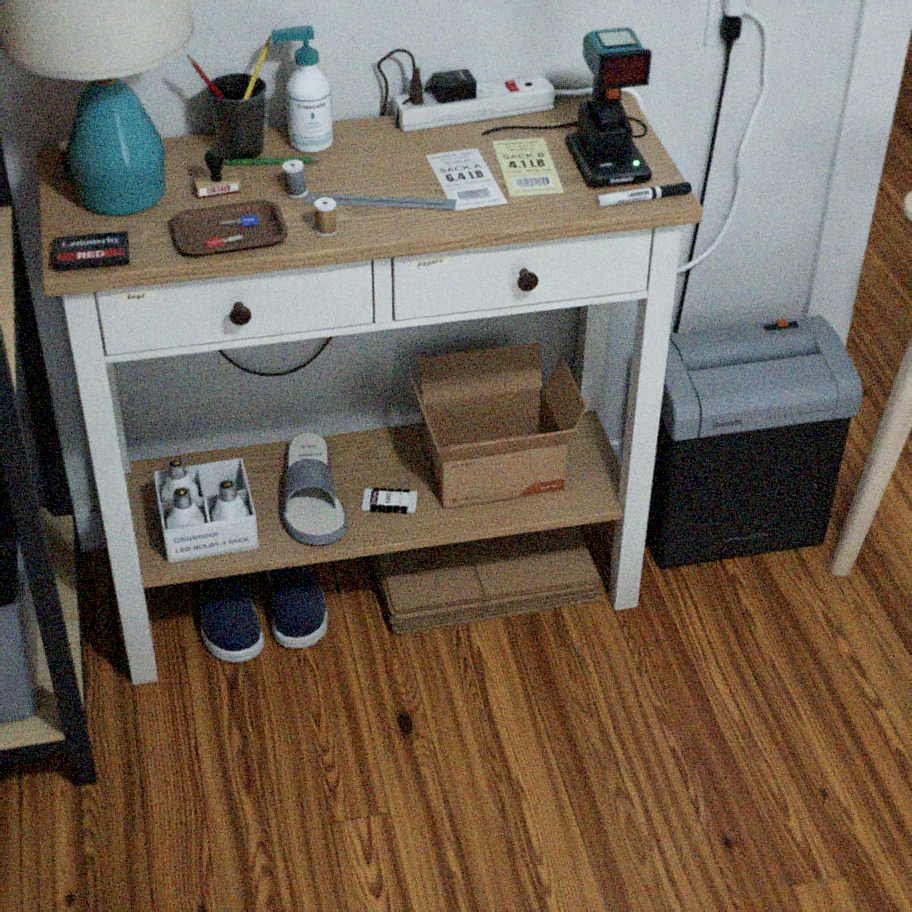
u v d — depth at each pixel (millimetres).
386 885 2287
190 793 2406
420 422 2785
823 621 2686
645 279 2262
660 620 2685
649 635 2659
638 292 2277
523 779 2431
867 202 2665
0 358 1895
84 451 2668
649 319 2311
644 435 2455
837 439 2661
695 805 2398
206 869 2304
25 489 2029
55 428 2570
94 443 2239
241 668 2595
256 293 2137
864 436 3054
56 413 2606
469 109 2338
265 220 2140
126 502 2319
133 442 2678
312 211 2166
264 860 2317
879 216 3646
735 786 2425
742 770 2448
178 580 2454
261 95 2208
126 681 2572
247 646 2587
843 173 2616
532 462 2541
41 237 2113
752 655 2627
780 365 2614
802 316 2818
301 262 2097
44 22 1914
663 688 2571
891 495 2927
